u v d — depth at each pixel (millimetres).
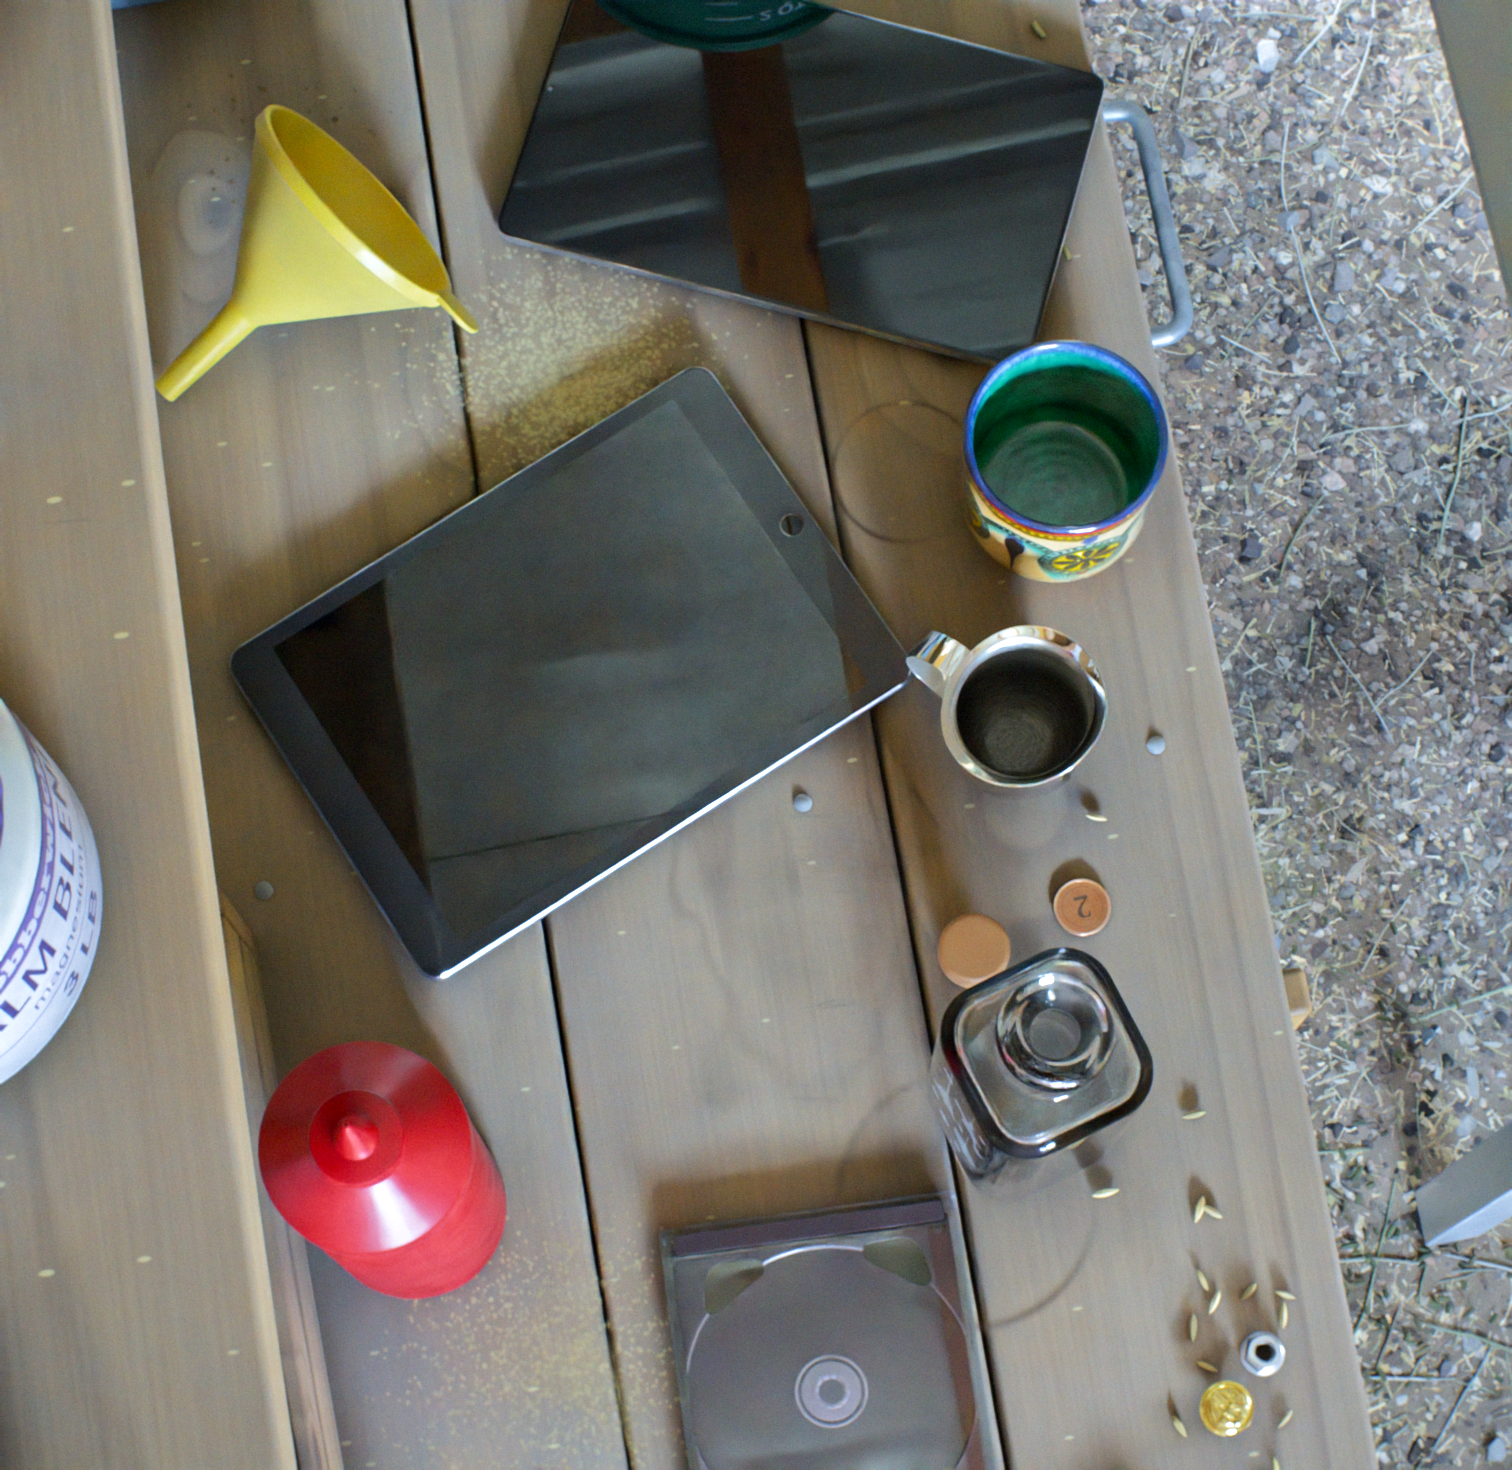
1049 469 1553
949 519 1562
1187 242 2564
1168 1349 1466
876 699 1532
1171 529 1560
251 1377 975
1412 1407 2342
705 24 1616
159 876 1012
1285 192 2573
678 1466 1456
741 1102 1496
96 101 1076
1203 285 2555
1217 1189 1484
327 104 1618
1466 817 2449
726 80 1609
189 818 1017
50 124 1075
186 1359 976
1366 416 2527
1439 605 2489
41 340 1056
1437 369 2536
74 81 1078
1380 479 2514
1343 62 2600
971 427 1477
